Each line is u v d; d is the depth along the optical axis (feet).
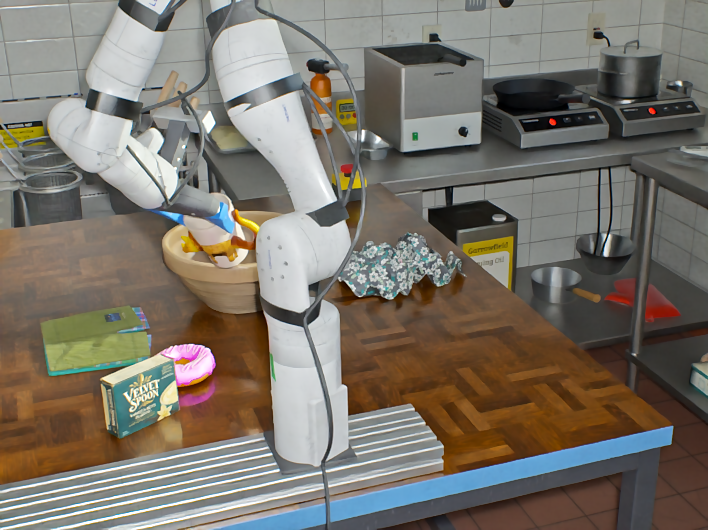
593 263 11.997
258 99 3.813
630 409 4.853
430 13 10.919
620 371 11.345
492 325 5.739
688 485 9.301
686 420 10.352
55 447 4.637
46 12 9.661
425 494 4.361
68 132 4.040
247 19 3.845
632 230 12.655
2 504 4.017
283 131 3.867
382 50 10.255
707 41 11.168
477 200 11.985
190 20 10.123
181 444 4.639
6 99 9.837
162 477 4.177
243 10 3.846
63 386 5.172
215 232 5.053
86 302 6.146
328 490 4.057
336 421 4.201
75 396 5.073
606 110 10.229
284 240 3.809
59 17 9.715
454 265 6.299
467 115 9.678
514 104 10.076
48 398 5.060
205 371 5.144
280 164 3.972
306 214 3.916
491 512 8.972
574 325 10.850
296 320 3.905
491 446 4.573
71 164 8.637
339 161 9.546
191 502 4.021
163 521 4.018
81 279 6.484
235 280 5.601
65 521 3.905
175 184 4.597
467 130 9.684
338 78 10.855
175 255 5.716
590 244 12.424
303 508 4.173
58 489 4.104
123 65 3.945
